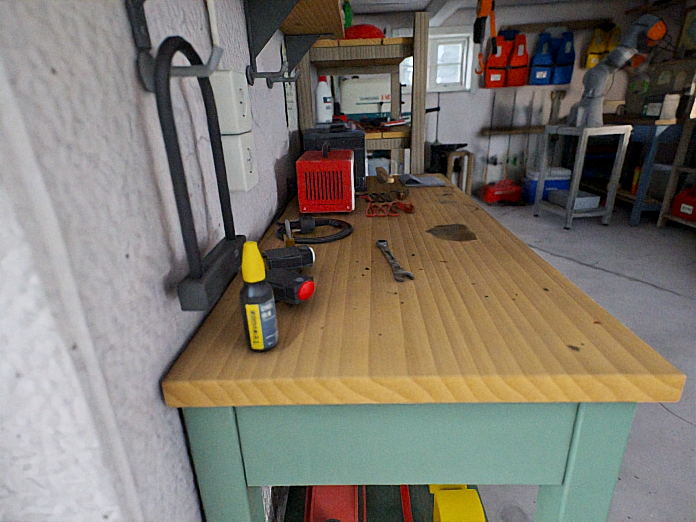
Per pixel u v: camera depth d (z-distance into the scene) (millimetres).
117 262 342
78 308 291
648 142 3278
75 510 357
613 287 2418
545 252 2984
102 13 335
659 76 3908
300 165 906
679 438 1372
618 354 412
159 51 348
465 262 652
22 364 303
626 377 382
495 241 742
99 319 317
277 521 948
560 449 448
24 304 284
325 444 452
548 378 384
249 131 644
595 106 3267
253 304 409
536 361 405
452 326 471
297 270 638
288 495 977
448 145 4380
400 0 3695
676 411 1484
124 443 348
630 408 419
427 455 455
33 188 259
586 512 474
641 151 4189
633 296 2305
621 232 3344
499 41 4112
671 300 2250
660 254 2873
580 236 3287
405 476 467
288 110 1185
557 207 3573
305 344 446
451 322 479
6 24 247
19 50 255
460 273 612
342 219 918
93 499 352
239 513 487
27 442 329
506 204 4306
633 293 2339
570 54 4129
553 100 4427
